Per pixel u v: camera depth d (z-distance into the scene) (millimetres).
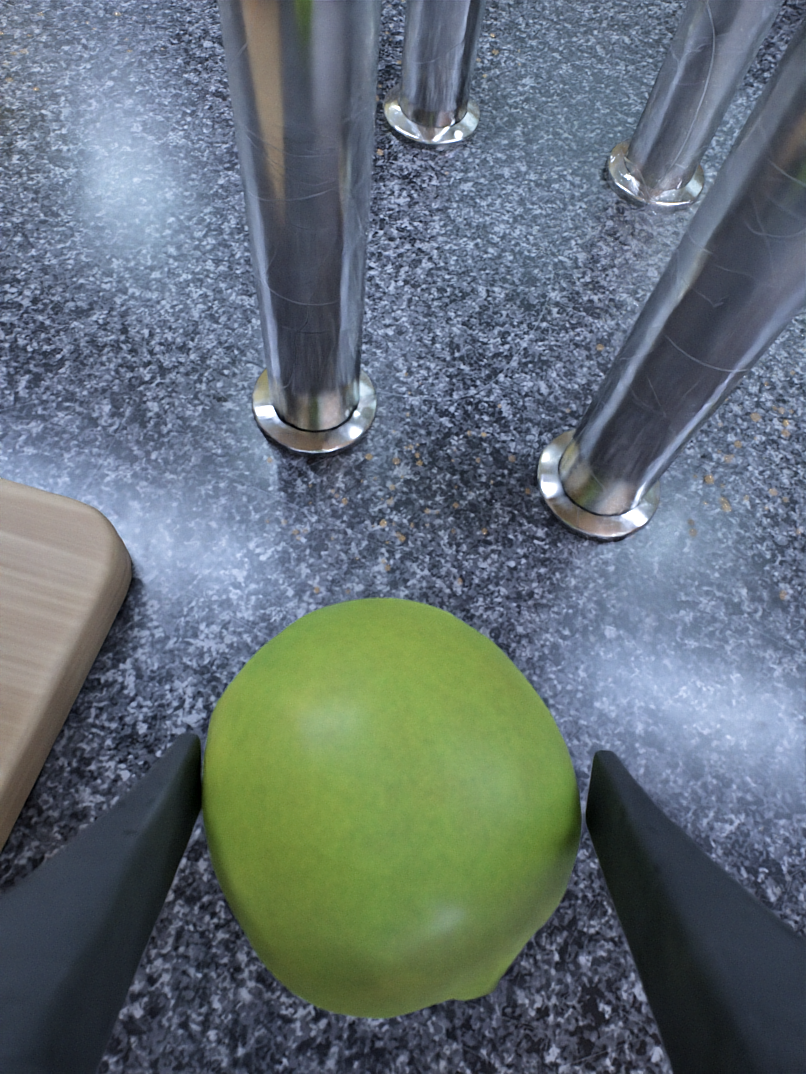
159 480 230
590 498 227
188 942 178
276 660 123
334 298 184
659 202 301
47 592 191
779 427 263
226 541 224
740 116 337
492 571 228
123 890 92
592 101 331
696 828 201
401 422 248
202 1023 172
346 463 239
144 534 222
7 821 179
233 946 179
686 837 105
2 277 258
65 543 197
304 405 223
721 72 259
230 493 231
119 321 255
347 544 227
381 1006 109
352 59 133
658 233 300
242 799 111
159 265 267
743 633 227
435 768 107
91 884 90
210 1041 170
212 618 213
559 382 262
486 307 274
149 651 207
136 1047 169
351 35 129
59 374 243
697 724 213
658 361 172
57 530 199
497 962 117
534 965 183
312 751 107
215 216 280
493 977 120
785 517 247
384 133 309
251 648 210
